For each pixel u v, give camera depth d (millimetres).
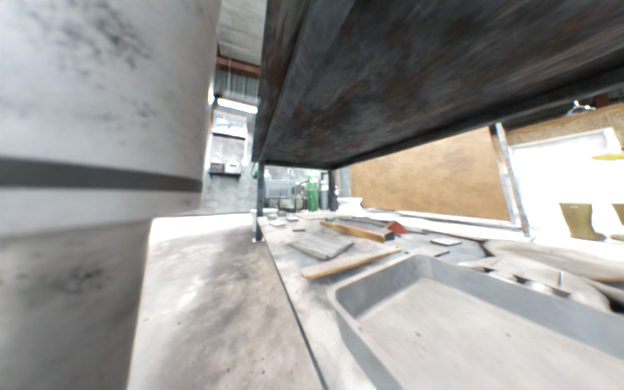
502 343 141
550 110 4607
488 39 242
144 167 58
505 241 373
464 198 1217
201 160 94
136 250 74
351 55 268
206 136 103
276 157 984
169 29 69
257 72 3032
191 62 82
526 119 5112
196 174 88
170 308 388
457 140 1277
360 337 110
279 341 299
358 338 111
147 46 61
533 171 2982
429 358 128
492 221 1602
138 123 57
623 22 219
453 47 255
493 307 183
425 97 385
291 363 260
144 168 58
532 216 1940
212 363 260
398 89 355
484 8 201
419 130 583
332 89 354
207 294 443
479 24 220
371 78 321
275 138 573
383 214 2225
